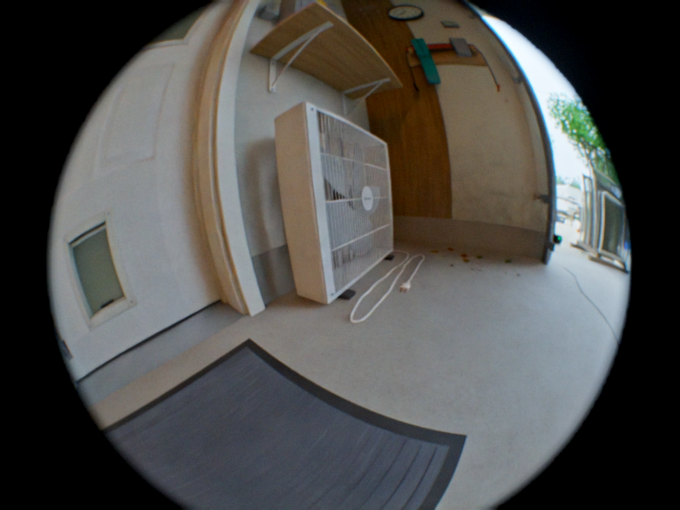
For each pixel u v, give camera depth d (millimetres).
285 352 322
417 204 898
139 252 278
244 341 347
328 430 168
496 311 332
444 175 754
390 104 737
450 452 101
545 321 226
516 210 574
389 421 173
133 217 246
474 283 478
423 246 897
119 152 140
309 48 276
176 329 360
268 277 501
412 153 804
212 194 330
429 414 169
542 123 228
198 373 242
